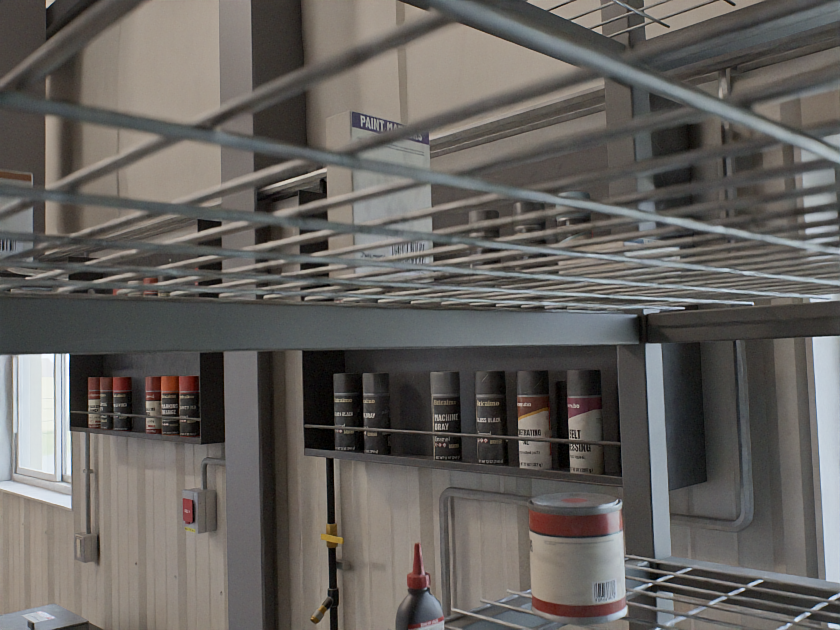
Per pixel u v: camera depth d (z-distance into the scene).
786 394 1.389
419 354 2.023
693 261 0.608
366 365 2.165
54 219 4.163
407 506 2.074
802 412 1.373
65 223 4.057
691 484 1.448
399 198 0.762
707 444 1.508
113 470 3.301
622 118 1.269
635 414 1.242
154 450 3.052
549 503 0.956
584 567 0.910
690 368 1.472
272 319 0.795
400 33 0.168
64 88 4.116
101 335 0.680
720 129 1.503
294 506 2.417
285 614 2.426
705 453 1.489
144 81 3.440
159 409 2.854
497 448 1.728
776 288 0.914
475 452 1.884
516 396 1.802
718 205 0.383
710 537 1.499
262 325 0.787
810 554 1.358
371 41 0.174
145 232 3.018
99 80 3.782
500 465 1.727
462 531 1.938
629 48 1.264
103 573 3.305
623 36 1.271
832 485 1.372
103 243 0.404
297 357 2.421
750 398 1.452
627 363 1.254
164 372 2.962
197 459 2.825
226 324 0.760
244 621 2.378
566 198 0.329
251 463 2.368
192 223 2.886
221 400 2.553
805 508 1.364
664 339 1.218
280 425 2.461
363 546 2.191
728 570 1.146
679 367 1.446
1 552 4.190
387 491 2.128
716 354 1.499
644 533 1.226
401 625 0.773
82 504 3.514
